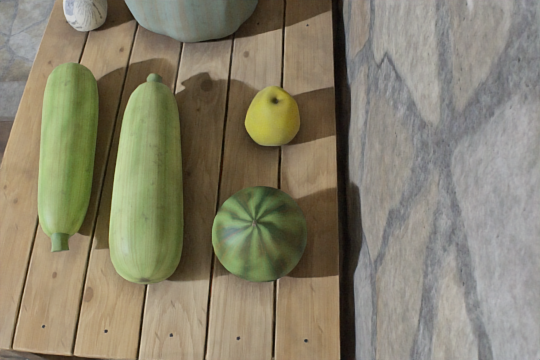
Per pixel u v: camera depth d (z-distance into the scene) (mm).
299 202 752
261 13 920
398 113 488
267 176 771
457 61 322
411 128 439
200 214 741
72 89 741
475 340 278
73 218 678
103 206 744
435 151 373
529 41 226
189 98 832
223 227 628
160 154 685
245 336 665
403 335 430
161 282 695
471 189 291
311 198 756
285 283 698
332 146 796
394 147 489
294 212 638
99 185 759
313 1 936
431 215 373
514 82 243
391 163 501
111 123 808
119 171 678
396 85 506
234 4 799
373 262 592
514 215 232
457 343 304
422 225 395
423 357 376
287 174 773
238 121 813
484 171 272
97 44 883
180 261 709
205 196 754
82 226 729
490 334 257
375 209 574
